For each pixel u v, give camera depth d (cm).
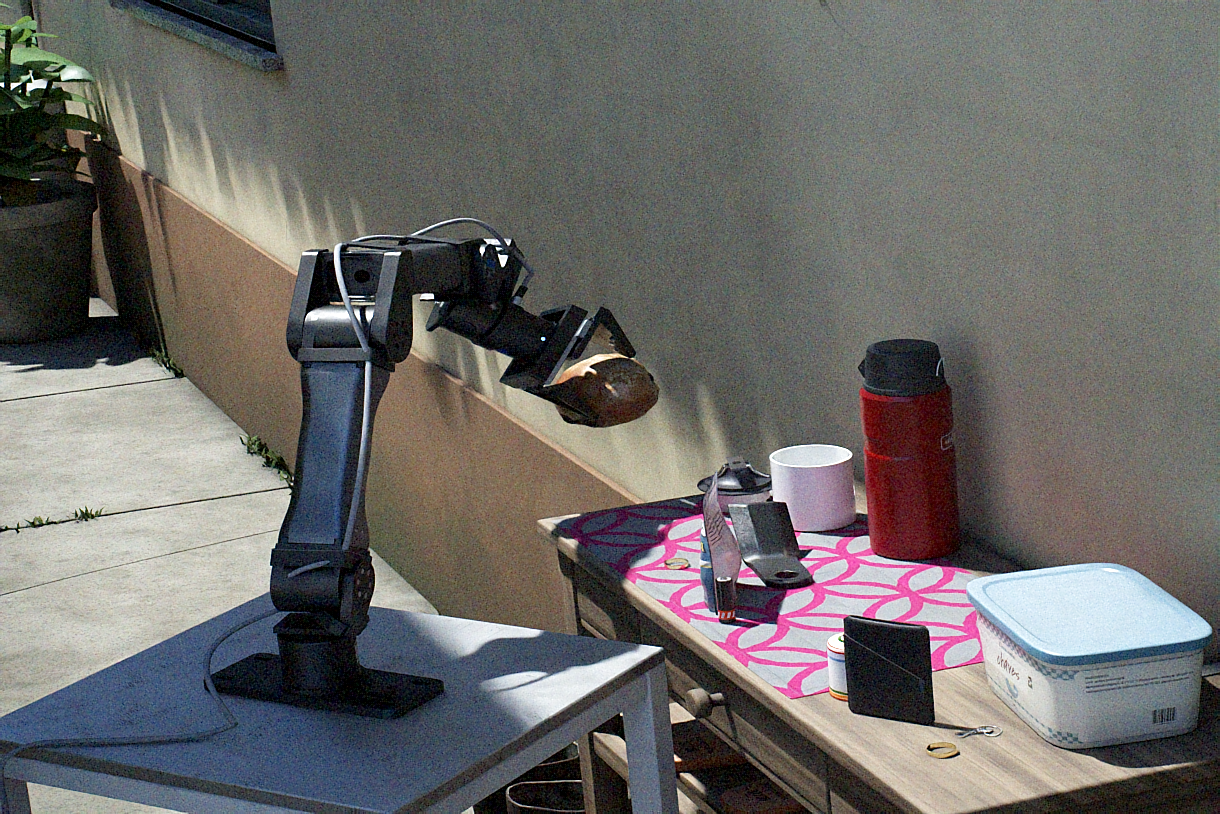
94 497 500.4
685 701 227.1
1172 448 215.9
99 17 607.7
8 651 419.9
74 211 621.3
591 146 327.1
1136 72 210.3
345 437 224.7
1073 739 199.0
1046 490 236.8
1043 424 235.0
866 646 206.1
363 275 237.2
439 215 391.6
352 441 224.8
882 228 257.2
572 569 259.0
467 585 410.2
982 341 242.6
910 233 251.9
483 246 252.2
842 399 273.1
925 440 240.4
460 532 408.4
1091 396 226.3
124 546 470.2
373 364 227.6
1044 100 224.3
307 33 441.2
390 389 430.4
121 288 640.3
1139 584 210.3
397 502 439.8
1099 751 199.0
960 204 241.5
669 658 238.2
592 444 347.8
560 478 358.6
